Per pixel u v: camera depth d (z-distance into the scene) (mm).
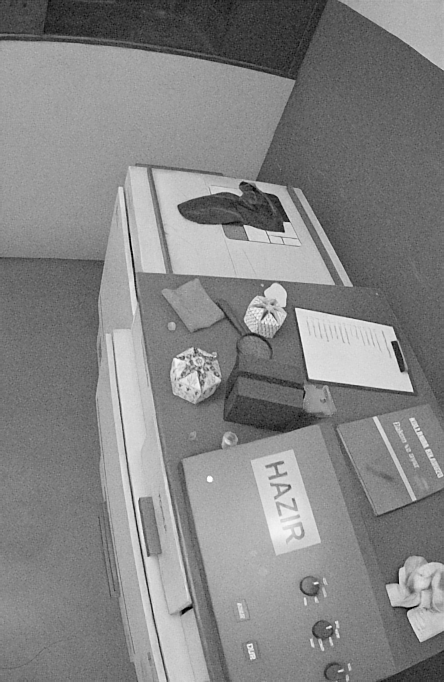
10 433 1850
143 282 1114
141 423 1105
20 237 2375
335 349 1154
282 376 927
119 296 1467
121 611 1444
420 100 1299
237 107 2099
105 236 2519
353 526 731
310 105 1928
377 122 1513
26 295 2328
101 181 2250
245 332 1088
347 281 1478
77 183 2223
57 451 1873
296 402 896
